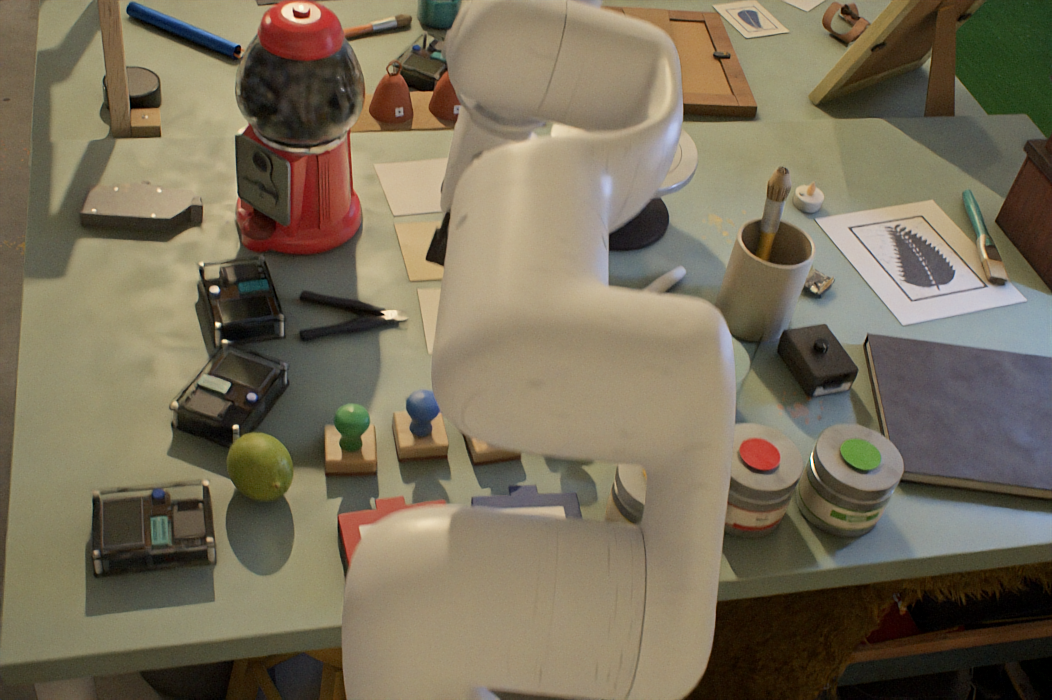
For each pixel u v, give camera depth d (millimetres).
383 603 573
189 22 1903
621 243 1558
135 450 1251
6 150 2957
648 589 584
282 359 1363
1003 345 1518
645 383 579
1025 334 1537
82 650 1089
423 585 576
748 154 1744
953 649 1627
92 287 1408
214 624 1122
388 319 1418
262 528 1202
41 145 1578
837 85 1905
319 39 1334
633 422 584
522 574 581
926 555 1272
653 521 608
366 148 1652
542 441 596
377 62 1885
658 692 592
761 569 1236
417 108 1783
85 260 1438
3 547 2182
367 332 1408
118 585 1139
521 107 784
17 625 1099
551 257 611
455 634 576
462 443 1307
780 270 1392
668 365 580
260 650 1135
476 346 582
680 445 586
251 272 1416
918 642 1589
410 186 1602
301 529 1206
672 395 580
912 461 1338
